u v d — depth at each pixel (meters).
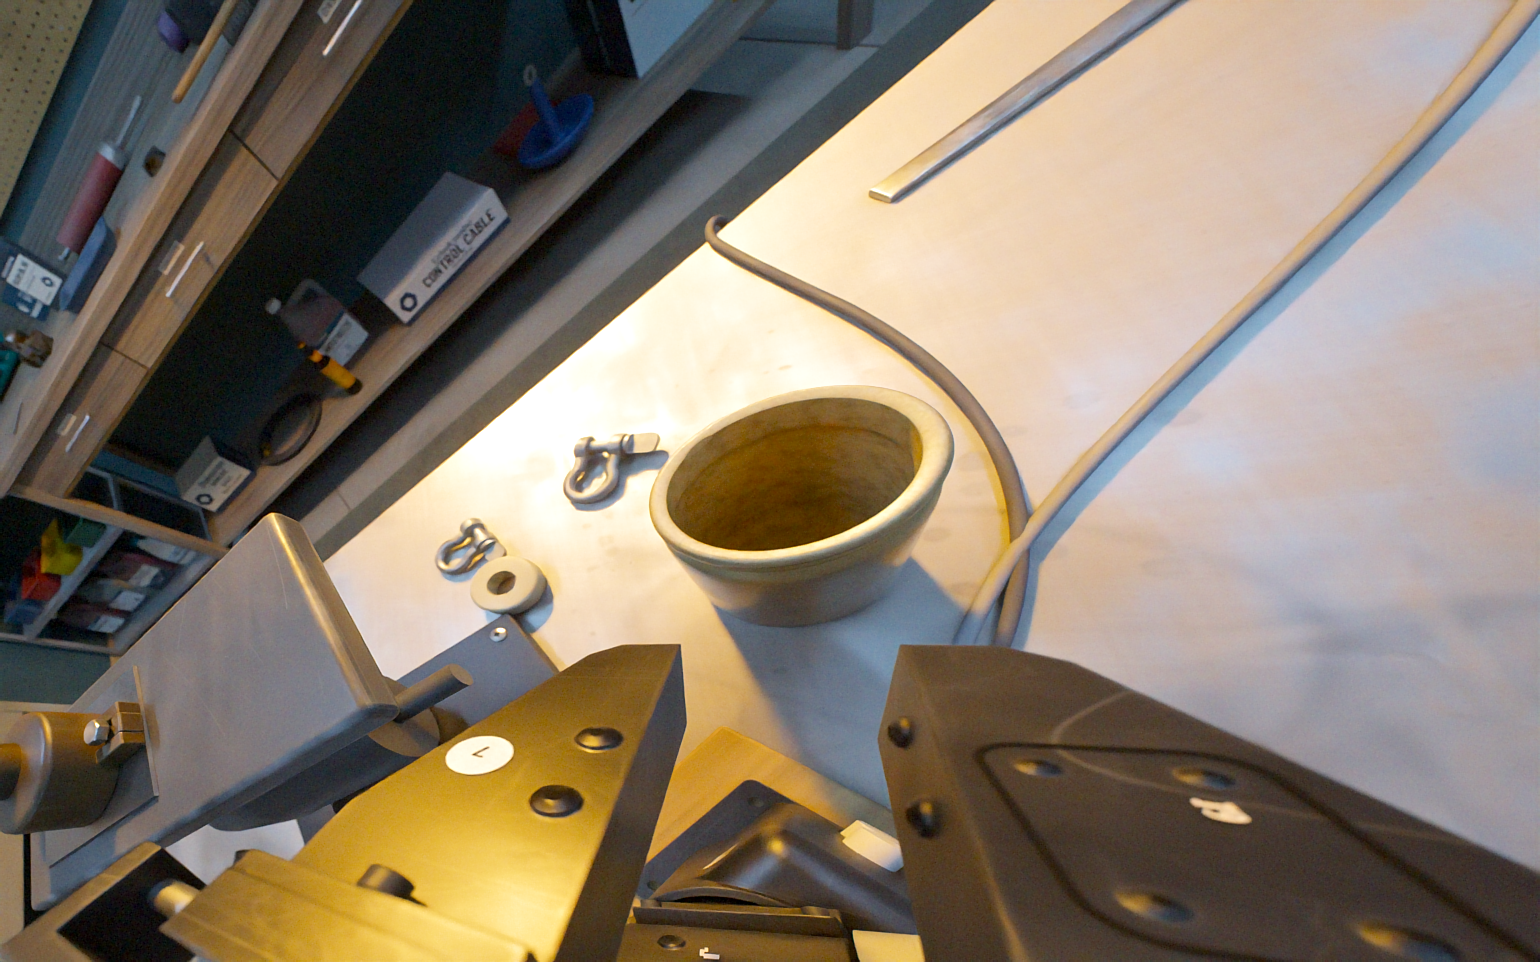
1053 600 0.188
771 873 0.141
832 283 0.257
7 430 1.421
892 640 0.213
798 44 1.199
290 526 0.156
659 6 1.089
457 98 1.402
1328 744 0.149
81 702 0.215
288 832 0.413
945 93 0.245
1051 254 0.209
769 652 0.238
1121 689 0.055
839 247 0.258
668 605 0.271
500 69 1.377
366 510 1.795
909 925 0.125
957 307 0.224
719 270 0.295
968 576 0.203
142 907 0.068
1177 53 0.199
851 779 0.211
